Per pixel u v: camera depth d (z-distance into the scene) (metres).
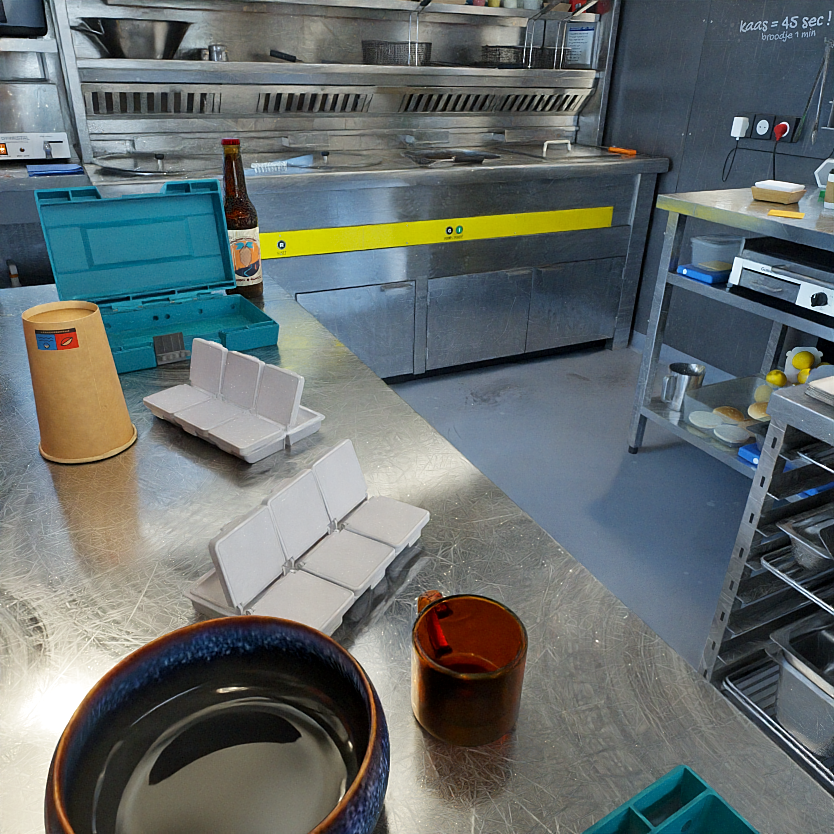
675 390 2.341
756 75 2.597
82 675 0.429
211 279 1.044
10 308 1.038
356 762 0.365
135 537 0.553
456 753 0.387
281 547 0.491
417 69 2.836
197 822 0.339
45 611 0.477
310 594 0.465
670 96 2.967
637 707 0.418
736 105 2.694
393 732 0.398
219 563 0.439
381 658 0.447
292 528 0.499
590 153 3.032
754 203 2.024
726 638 1.323
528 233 2.900
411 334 2.852
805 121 2.462
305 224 2.471
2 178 2.102
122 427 0.671
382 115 2.966
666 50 2.941
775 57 2.518
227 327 0.975
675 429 2.285
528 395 2.929
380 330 2.778
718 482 2.347
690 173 2.948
